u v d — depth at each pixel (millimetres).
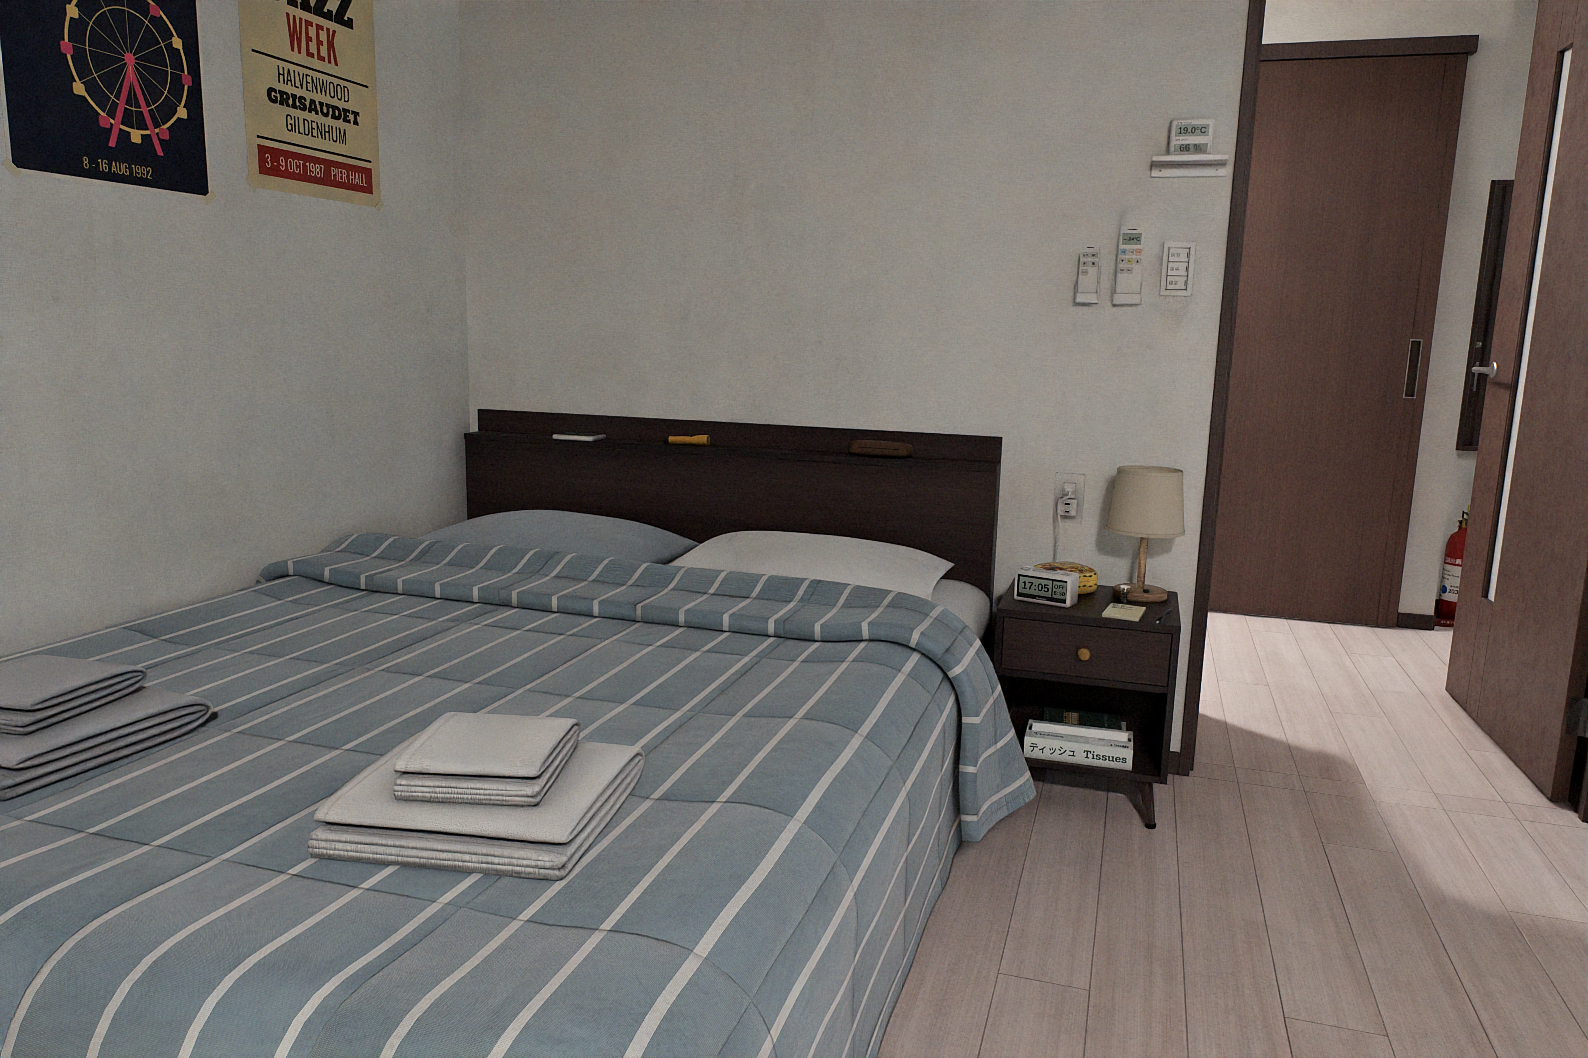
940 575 2542
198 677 1743
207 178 2200
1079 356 2615
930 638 1952
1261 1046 1673
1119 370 2593
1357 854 2308
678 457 2862
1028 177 2583
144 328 2091
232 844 1199
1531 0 3979
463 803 1194
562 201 2934
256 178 2319
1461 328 3948
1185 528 2608
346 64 2547
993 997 1777
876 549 2465
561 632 2050
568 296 2974
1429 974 1876
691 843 1203
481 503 3057
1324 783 2675
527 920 1063
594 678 1791
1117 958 1898
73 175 1929
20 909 1047
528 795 1184
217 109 2212
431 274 2908
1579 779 2692
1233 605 4283
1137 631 2329
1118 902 2086
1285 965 1891
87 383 1987
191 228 2175
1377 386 4014
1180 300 2530
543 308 3001
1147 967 1874
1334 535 4137
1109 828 2399
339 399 2612
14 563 1883
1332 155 3935
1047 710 2678
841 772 1446
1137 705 2673
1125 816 2461
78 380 1970
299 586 2298
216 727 1536
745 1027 974
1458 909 2095
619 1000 928
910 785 1591
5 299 1833
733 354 2865
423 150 2837
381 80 2665
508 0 2886
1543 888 2185
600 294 2946
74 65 1916
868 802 1433
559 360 3013
